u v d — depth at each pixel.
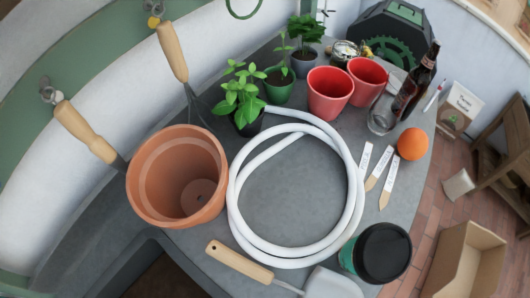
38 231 0.238
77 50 0.185
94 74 0.225
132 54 0.317
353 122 0.472
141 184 0.290
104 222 0.333
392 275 0.179
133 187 0.269
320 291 0.276
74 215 0.269
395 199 0.356
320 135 0.422
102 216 0.323
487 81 0.885
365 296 0.259
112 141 0.366
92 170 0.345
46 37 0.166
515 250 0.556
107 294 0.286
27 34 0.134
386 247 0.202
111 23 0.208
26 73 0.132
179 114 0.394
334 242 0.316
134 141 0.418
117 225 0.356
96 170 0.355
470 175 1.139
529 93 0.540
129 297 0.335
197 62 0.462
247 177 0.413
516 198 0.699
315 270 0.283
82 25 0.174
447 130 1.309
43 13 0.142
